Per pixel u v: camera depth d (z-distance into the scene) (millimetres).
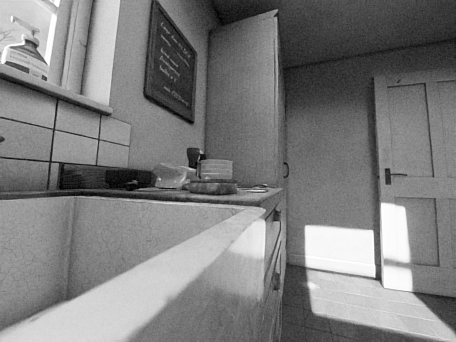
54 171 425
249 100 1090
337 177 1790
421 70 1617
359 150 1742
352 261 1683
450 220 1336
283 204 1425
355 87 1800
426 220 1383
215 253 84
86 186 485
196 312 64
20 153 368
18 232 284
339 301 1265
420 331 988
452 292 1284
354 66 1819
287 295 1335
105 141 549
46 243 318
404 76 1499
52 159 421
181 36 910
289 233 1901
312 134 1907
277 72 1046
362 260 1656
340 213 1753
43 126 405
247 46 1127
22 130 371
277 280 569
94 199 339
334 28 1502
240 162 1075
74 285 335
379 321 1071
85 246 335
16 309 277
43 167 405
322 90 1909
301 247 1848
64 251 344
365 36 1571
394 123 1507
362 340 938
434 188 1374
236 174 1077
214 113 1167
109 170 488
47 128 414
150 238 283
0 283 262
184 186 473
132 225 299
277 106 1028
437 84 1421
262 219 198
